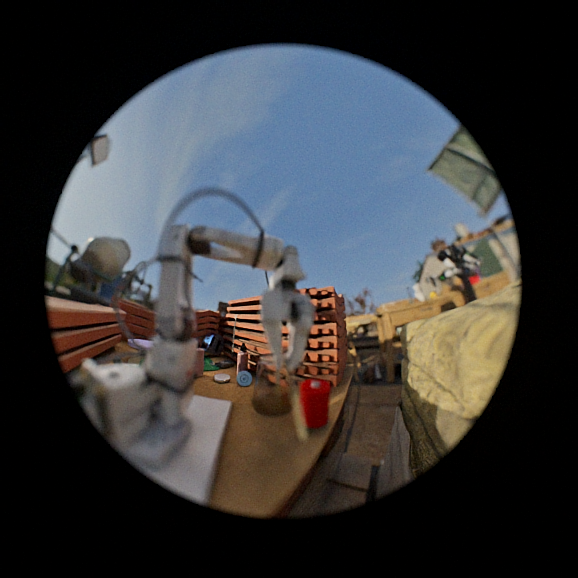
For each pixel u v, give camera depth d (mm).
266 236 145
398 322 794
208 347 310
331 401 124
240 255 154
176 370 52
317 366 198
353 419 345
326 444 88
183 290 110
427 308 587
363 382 787
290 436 60
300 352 118
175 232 92
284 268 138
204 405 82
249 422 79
